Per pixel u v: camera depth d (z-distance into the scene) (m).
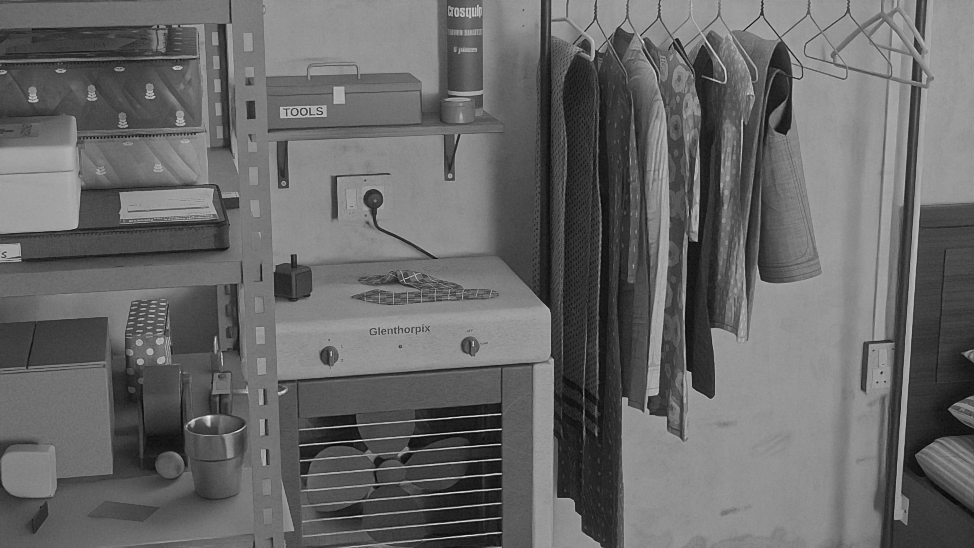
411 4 3.195
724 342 3.534
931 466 3.543
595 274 3.048
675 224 3.026
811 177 3.484
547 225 3.104
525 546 3.002
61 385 2.057
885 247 3.553
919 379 3.612
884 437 3.686
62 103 2.051
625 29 3.307
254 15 1.736
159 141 2.093
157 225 1.826
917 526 3.558
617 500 3.083
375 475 3.069
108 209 1.912
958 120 3.529
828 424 3.644
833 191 3.504
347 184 3.220
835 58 3.364
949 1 3.455
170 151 2.099
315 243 3.271
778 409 3.606
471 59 3.162
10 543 1.884
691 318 3.163
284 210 3.240
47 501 2.009
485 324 2.875
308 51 3.172
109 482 2.072
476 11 3.145
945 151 3.541
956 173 3.560
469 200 3.322
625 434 3.535
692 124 2.921
